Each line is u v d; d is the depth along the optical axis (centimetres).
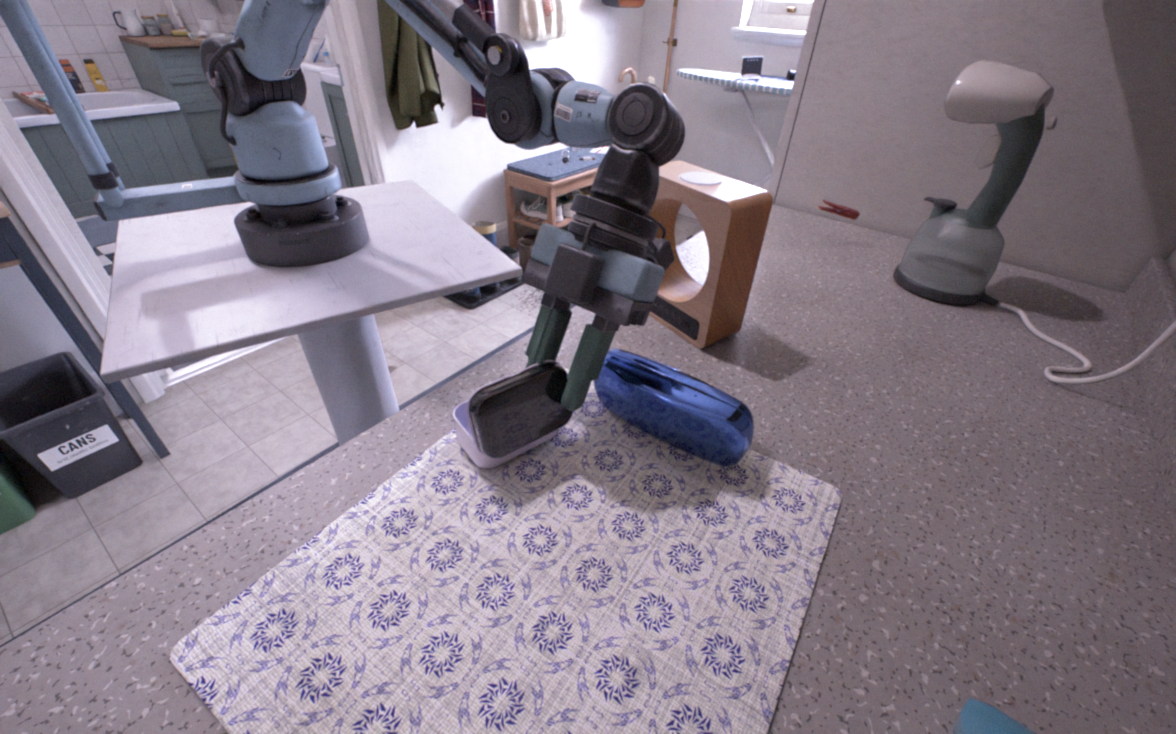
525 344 58.8
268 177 61.3
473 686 29.8
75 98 55.1
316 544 36.8
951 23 74.5
